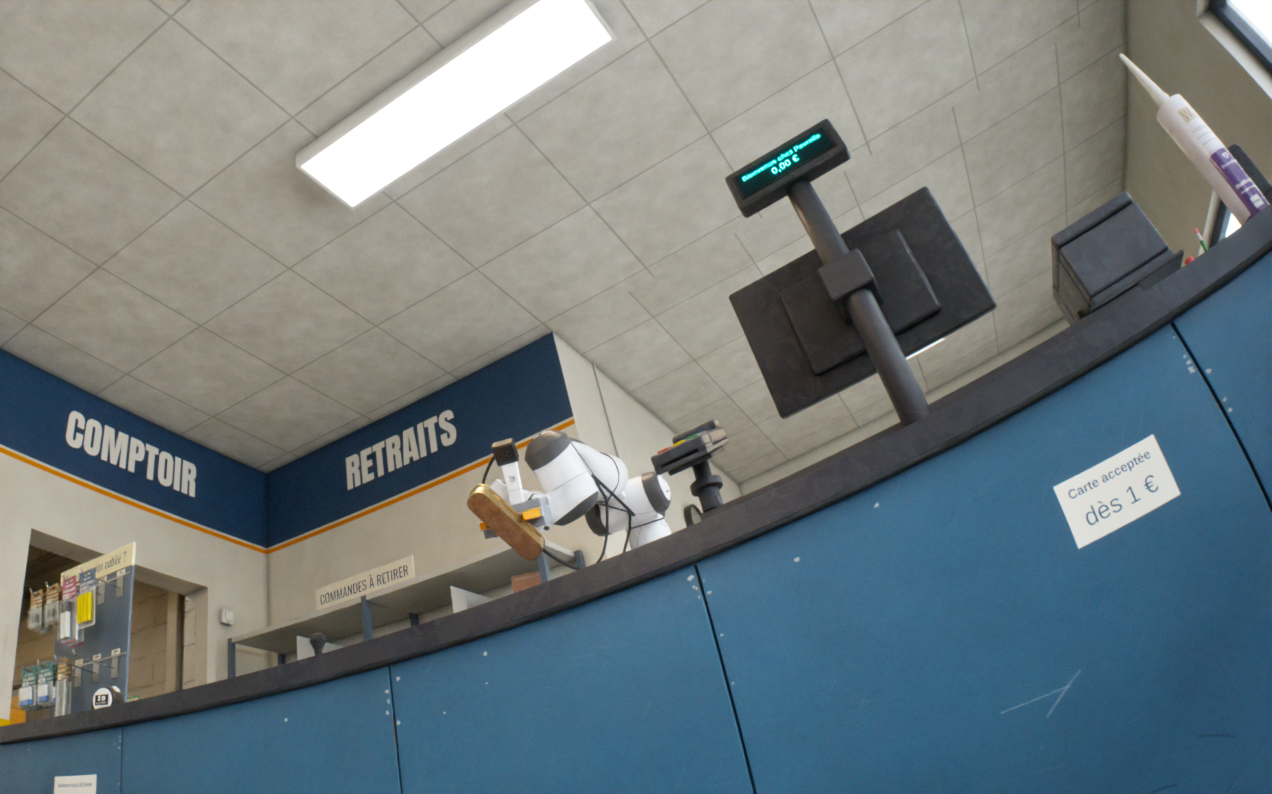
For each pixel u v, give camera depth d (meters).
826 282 1.108
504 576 3.489
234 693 1.276
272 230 3.433
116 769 1.369
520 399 4.097
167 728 1.349
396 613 3.733
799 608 0.843
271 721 1.221
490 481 3.952
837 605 0.817
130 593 2.081
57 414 3.933
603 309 4.100
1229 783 0.420
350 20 2.739
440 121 3.013
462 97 2.942
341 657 1.187
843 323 1.151
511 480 1.519
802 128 3.322
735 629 0.878
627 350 4.408
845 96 3.210
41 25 2.592
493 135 3.183
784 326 1.222
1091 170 3.774
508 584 3.585
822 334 1.165
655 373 4.626
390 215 3.444
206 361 4.067
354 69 2.888
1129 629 0.591
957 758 0.643
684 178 3.470
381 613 3.711
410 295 3.845
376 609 3.657
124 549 2.194
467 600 3.391
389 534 4.166
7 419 3.664
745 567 0.911
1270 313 0.614
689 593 0.938
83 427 4.030
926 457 0.839
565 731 0.935
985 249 4.172
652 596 0.966
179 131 2.998
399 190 3.344
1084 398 0.740
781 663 0.822
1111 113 3.453
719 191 3.555
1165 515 0.619
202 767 1.251
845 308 1.109
